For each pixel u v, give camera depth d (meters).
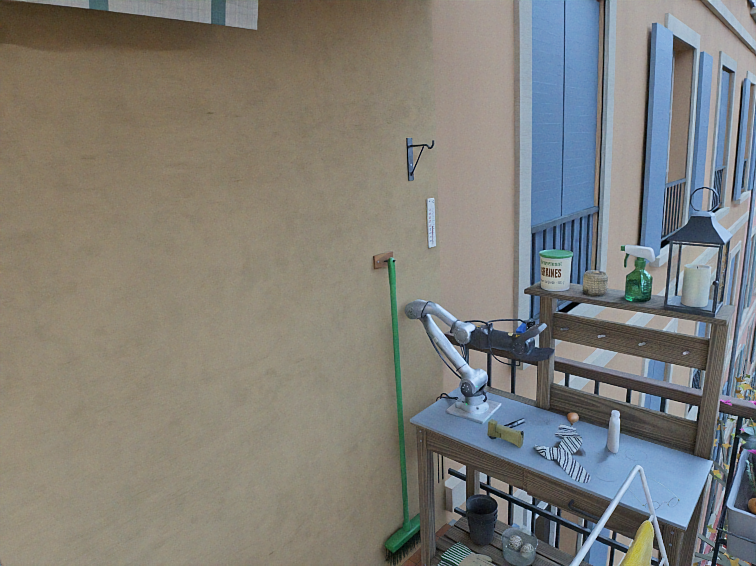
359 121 1.679
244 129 1.366
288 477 1.651
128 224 1.173
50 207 1.046
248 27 1.145
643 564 1.168
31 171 1.010
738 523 1.156
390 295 1.851
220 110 1.307
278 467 1.613
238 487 1.506
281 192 1.485
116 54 1.100
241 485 1.513
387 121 1.778
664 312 1.385
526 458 1.559
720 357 1.399
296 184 1.522
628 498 1.345
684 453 1.517
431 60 1.914
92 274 1.127
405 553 2.229
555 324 1.757
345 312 1.748
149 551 1.312
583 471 1.471
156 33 1.158
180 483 1.359
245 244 1.418
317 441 1.729
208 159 1.301
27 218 1.016
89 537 1.189
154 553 1.324
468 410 1.832
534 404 1.884
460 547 2.005
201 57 1.248
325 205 1.618
